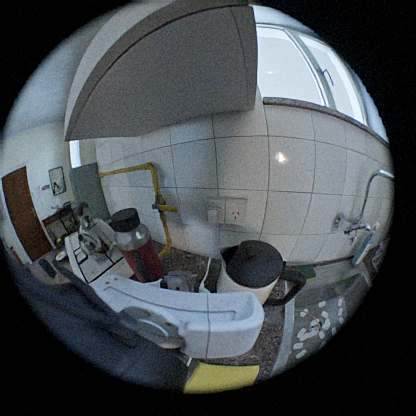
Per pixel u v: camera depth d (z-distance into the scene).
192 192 0.385
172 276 0.155
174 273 0.158
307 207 0.231
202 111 0.245
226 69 0.085
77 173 0.525
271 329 0.099
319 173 0.189
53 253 0.948
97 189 0.690
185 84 0.123
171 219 0.471
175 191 0.414
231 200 0.306
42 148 0.814
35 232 0.668
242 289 0.133
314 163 0.191
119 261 0.328
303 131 0.181
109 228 0.370
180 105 0.200
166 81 0.109
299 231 0.258
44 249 0.798
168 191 0.429
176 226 0.472
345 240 0.146
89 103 0.090
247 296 0.081
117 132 0.278
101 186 0.721
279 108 0.191
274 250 0.174
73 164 1.416
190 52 0.057
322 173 0.183
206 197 0.369
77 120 0.114
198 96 0.166
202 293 0.103
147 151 0.414
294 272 0.119
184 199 0.408
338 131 0.109
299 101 0.143
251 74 0.087
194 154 0.340
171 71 0.088
